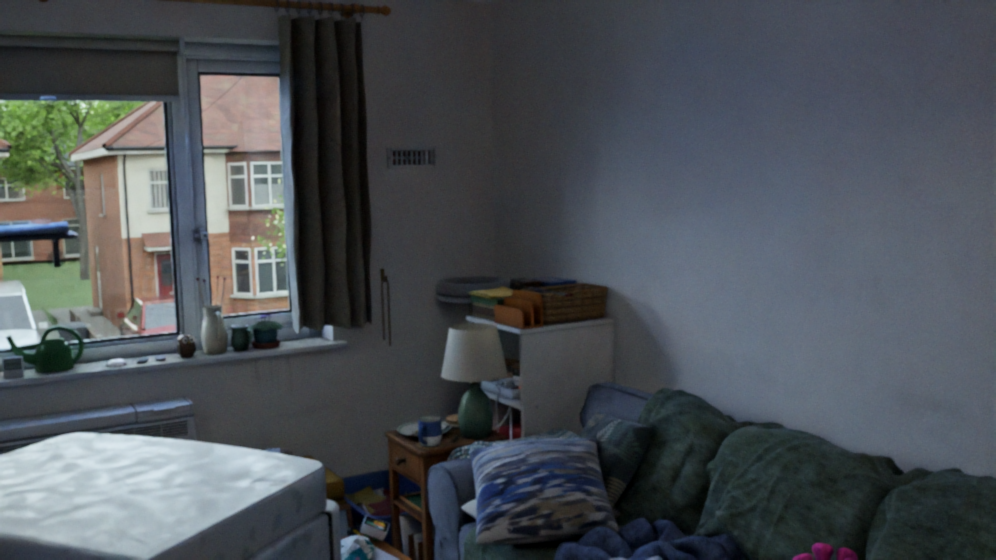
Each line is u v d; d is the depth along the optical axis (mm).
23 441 3311
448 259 4295
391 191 4126
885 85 2523
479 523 2681
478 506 2736
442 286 4051
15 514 1657
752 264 3001
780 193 2877
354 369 4109
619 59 3505
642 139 3426
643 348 3514
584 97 3713
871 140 2576
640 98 3418
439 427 3301
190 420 3603
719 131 3083
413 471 3345
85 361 3678
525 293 3528
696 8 3130
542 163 4009
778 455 2532
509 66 4179
